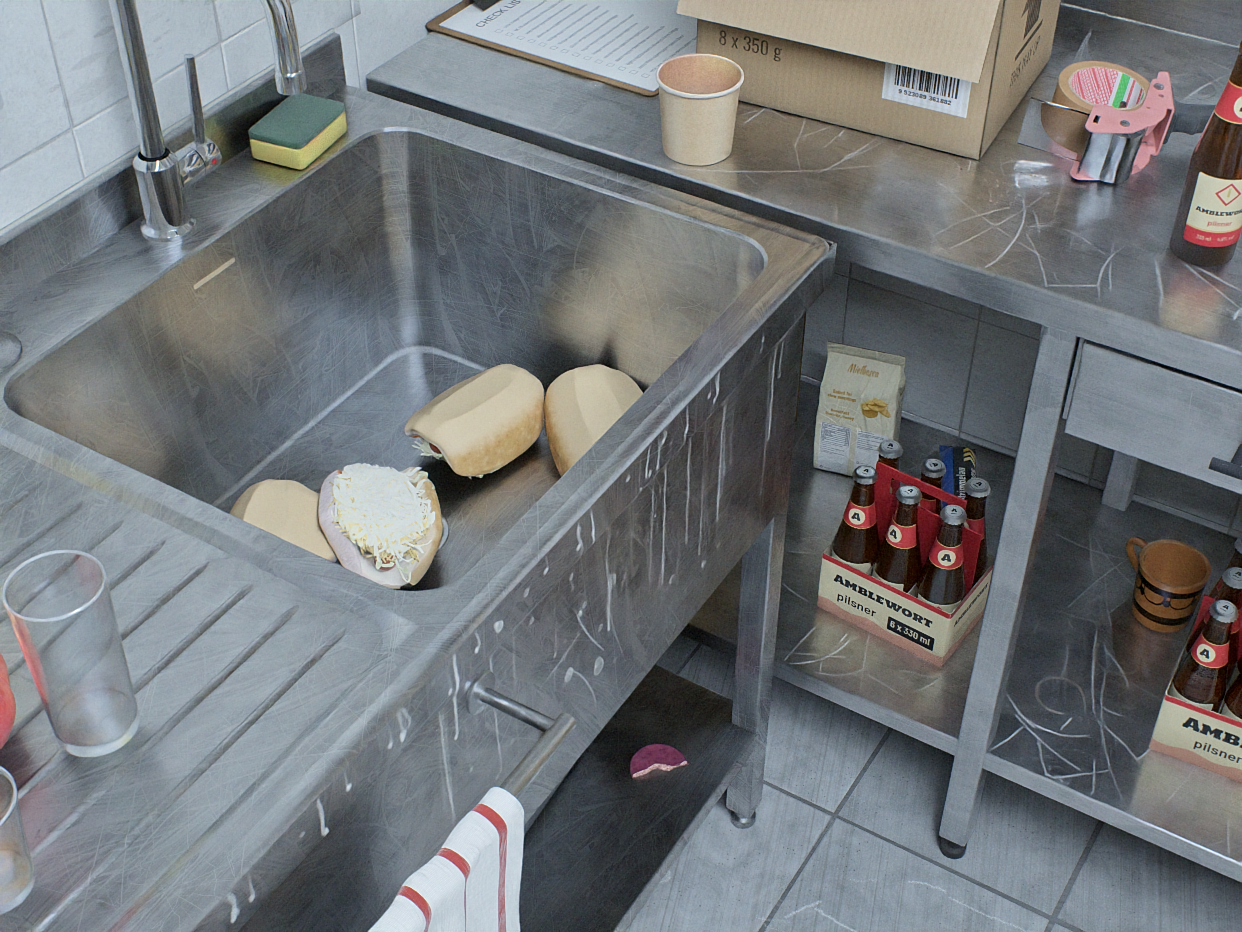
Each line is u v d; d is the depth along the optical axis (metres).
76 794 1.123
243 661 1.214
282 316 1.756
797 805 2.226
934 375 2.463
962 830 2.113
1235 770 1.971
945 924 2.088
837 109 1.780
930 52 1.641
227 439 1.742
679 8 1.739
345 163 1.766
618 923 1.854
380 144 1.796
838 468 2.390
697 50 1.820
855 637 2.156
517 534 1.308
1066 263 1.594
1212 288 1.563
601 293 1.772
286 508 1.647
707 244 1.660
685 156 1.724
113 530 1.318
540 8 1.995
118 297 1.550
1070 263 1.594
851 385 2.294
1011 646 1.903
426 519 1.661
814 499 2.357
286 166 1.725
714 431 1.532
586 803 1.979
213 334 1.671
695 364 1.474
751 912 2.100
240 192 1.690
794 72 1.777
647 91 1.843
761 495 1.710
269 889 1.105
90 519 1.330
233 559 1.295
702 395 1.460
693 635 2.185
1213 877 2.141
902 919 2.093
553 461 1.809
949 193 1.689
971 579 2.087
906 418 2.495
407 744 1.205
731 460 1.598
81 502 1.345
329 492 1.664
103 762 1.144
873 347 2.495
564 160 1.736
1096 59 1.909
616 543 1.425
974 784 2.051
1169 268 1.588
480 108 1.820
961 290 1.611
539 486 1.778
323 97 1.834
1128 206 1.671
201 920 1.045
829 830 2.196
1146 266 1.590
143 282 1.569
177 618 1.247
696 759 2.029
